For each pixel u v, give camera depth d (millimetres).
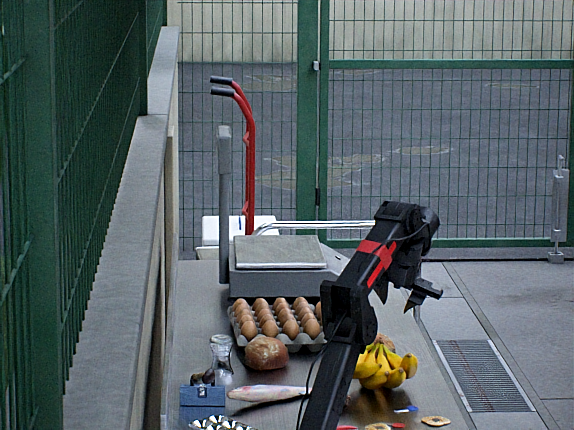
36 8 1634
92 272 2647
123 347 2342
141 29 4633
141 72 4660
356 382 3240
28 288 1655
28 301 1658
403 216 2844
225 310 3781
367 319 2738
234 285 3844
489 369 6088
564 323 6726
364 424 2988
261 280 3845
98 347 2341
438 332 6584
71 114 2226
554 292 7238
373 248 2794
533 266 7731
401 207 2866
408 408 3074
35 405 1718
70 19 2196
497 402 5703
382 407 3085
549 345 6402
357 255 2795
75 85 2276
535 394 5785
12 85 1650
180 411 3055
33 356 1672
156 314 3817
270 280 3846
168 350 3189
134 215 3275
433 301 7074
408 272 2945
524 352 6304
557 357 6240
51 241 1688
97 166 2730
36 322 1706
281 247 3994
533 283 7400
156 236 3850
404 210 2856
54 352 1715
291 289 3853
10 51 1483
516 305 7010
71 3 2193
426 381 3249
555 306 6997
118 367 2245
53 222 1685
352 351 2738
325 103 7627
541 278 7495
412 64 7609
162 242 4452
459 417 3030
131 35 4118
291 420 3008
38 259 1691
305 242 4052
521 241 7828
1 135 1438
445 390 3192
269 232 7129
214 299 3881
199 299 3880
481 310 6929
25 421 1624
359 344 2754
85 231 2447
